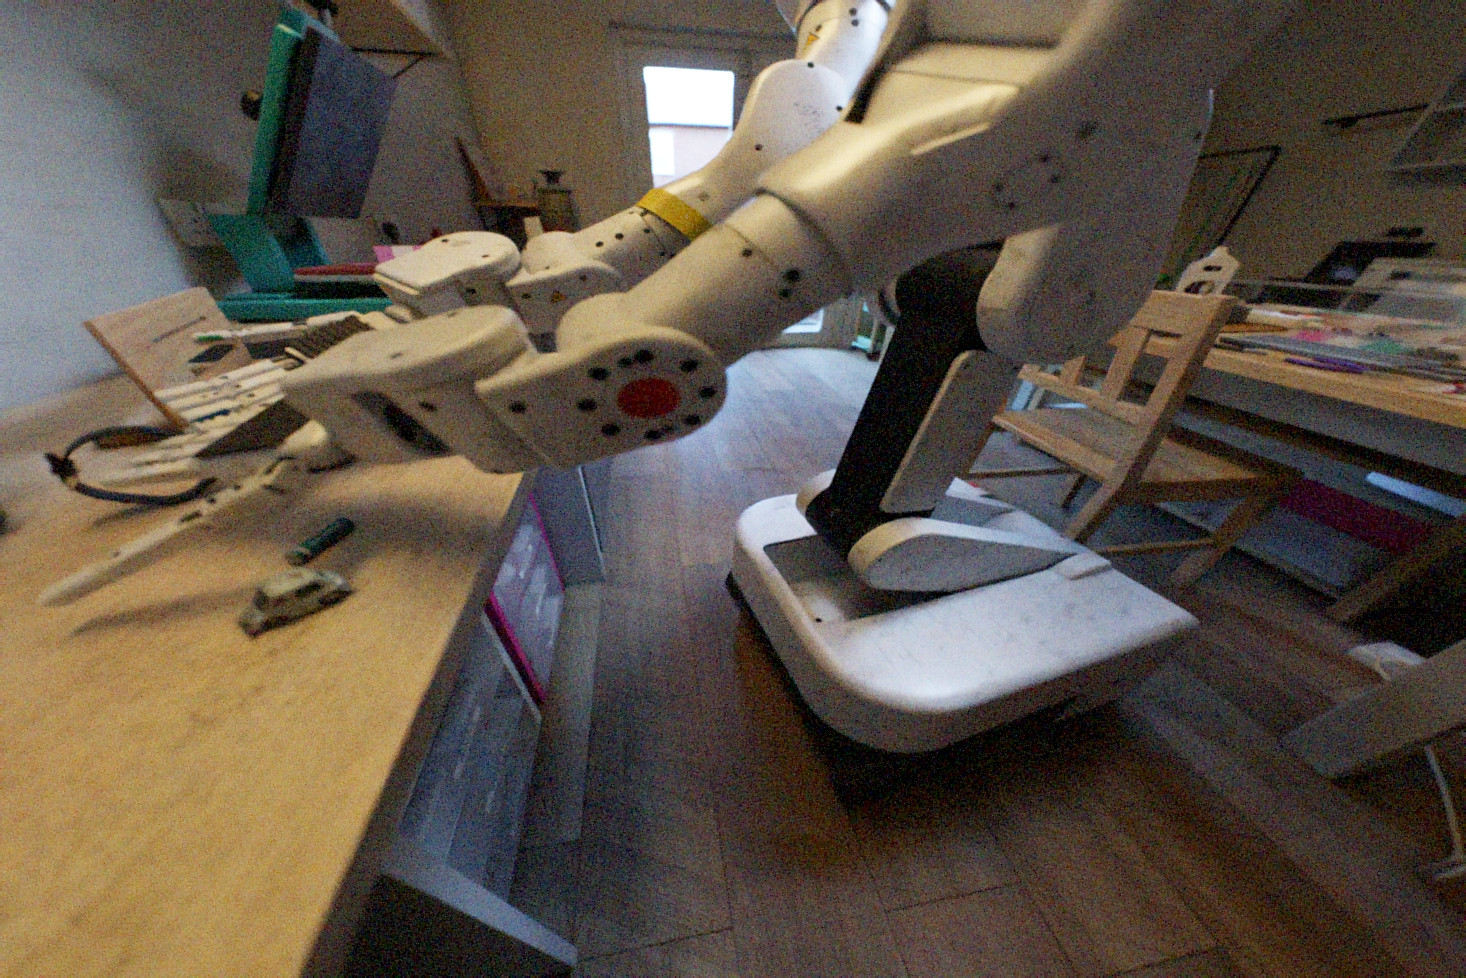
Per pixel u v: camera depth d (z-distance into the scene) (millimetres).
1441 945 567
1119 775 742
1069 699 677
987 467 1721
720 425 2072
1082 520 938
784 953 556
